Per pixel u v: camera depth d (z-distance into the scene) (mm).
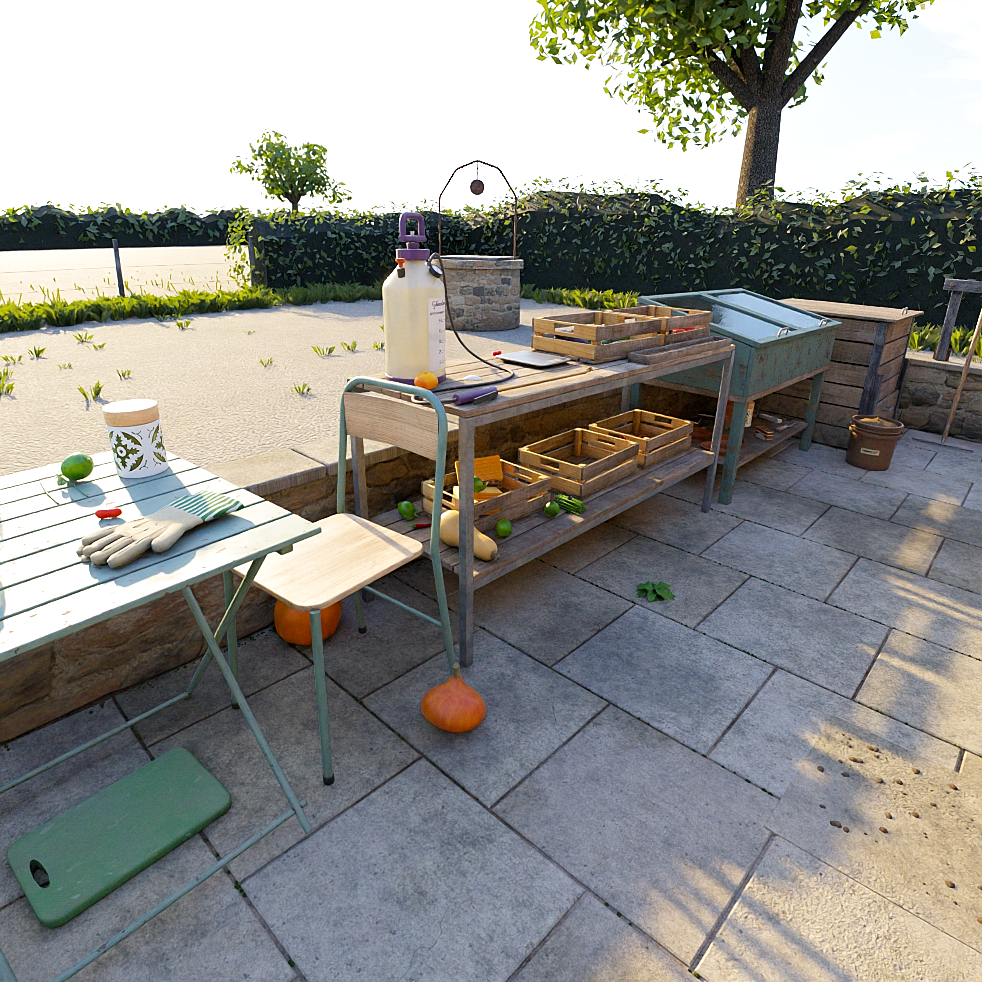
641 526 2718
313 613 1271
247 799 1354
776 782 1424
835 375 3713
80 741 1489
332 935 1084
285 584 1356
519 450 2335
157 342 7133
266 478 1833
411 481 2269
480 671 1791
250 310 10207
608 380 1932
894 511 2927
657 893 1171
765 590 2233
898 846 1255
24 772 1389
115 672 1658
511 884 1187
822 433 3858
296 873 1194
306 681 1731
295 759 1467
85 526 1015
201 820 1268
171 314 9465
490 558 1776
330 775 1395
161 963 1021
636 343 2212
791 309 3563
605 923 1115
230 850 1234
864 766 1462
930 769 1449
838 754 1499
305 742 1519
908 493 3146
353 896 1155
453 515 1837
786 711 1648
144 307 9086
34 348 6224
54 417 4177
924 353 7613
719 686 1743
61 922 1061
